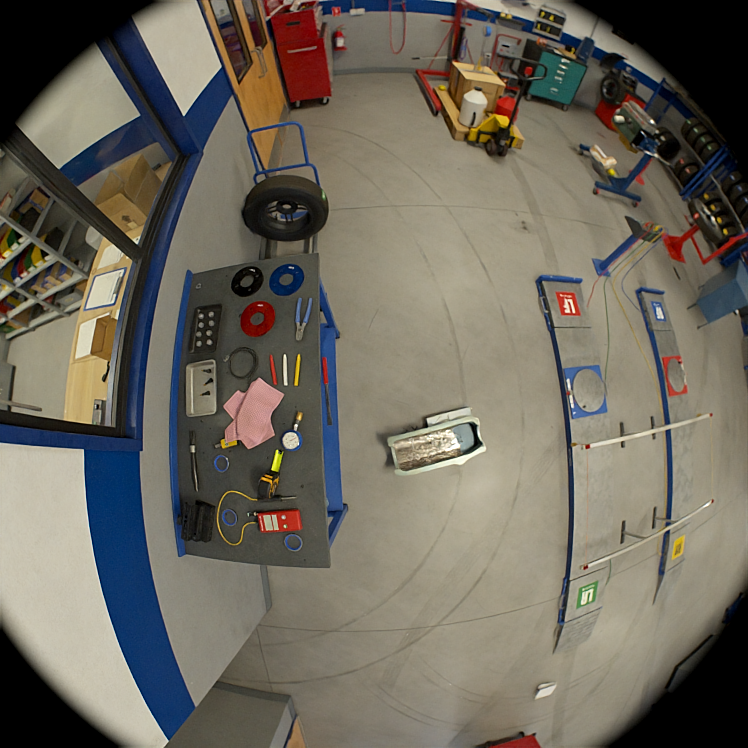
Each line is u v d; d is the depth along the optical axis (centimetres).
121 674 38.8
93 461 59.6
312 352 106.1
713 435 166.7
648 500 163.9
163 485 90.8
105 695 28.2
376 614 162.7
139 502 76.1
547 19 131.6
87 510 53.4
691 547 146.6
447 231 213.7
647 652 125.0
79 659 28.6
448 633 156.7
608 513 159.6
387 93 264.5
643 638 131.7
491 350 193.8
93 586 46.3
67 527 44.7
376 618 162.0
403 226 215.8
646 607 140.8
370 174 229.6
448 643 154.8
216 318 109.7
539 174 228.0
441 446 177.6
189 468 99.7
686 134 152.4
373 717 140.2
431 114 250.9
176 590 81.8
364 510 177.6
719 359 181.1
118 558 59.8
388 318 200.9
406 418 187.6
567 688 131.1
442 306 201.1
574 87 210.1
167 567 81.3
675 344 180.6
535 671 141.3
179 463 100.1
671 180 238.9
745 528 132.9
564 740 106.8
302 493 96.8
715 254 145.2
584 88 231.7
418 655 153.8
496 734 124.7
